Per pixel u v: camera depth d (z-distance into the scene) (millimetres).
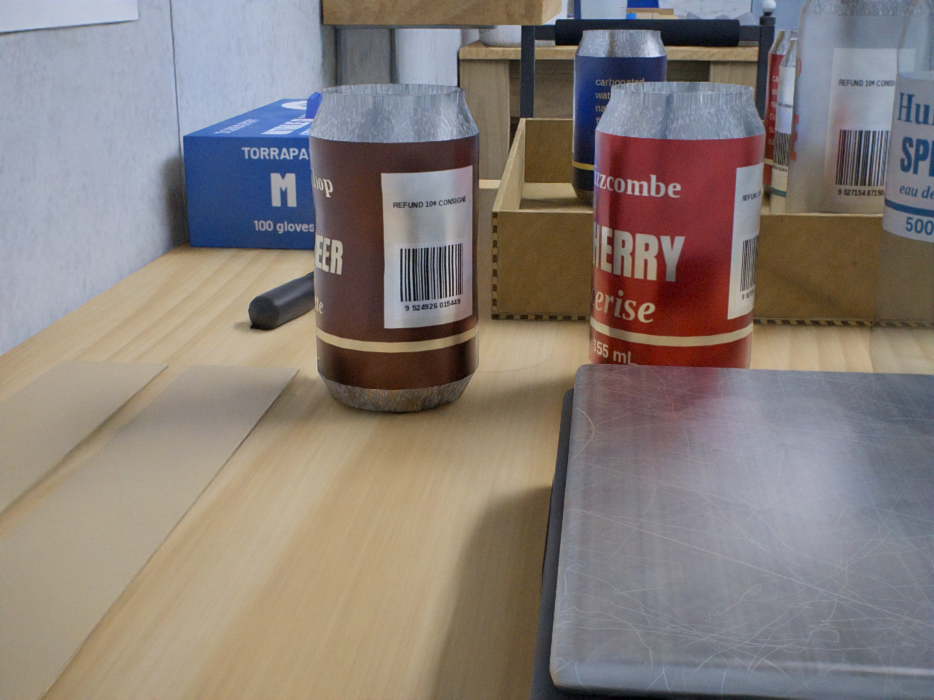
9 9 563
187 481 414
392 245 463
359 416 482
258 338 586
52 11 607
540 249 605
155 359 554
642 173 465
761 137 472
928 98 464
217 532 382
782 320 606
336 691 297
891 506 290
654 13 5284
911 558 264
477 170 479
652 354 482
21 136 583
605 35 862
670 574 257
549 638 254
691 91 507
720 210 465
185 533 381
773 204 790
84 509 392
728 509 288
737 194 467
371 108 451
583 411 354
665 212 465
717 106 459
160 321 616
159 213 767
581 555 265
